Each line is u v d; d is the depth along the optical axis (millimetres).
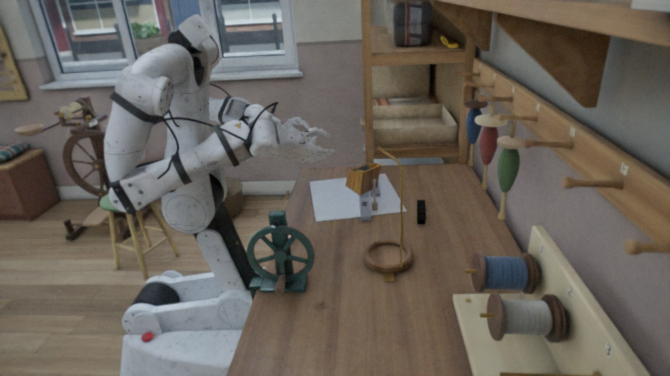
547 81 963
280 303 971
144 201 1035
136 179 1014
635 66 639
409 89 2422
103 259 2593
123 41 2953
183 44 1104
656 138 596
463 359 798
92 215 2830
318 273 1066
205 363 1355
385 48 1671
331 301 968
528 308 700
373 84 2424
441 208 1337
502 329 680
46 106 3078
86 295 2280
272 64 2950
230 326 1482
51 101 3059
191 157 1056
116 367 1818
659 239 541
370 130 1676
